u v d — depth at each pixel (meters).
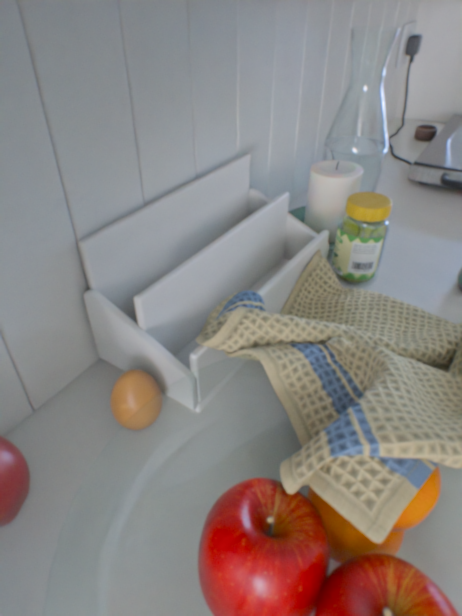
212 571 0.234
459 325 0.398
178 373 0.364
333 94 0.745
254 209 0.567
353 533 0.263
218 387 0.409
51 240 0.352
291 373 0.333
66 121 0.328
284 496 0.258
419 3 0.992
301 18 0.571
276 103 0.589
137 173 0.409
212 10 0.423
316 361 0.342
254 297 0.406
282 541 0.234
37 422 0.391
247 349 0.348
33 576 0.292
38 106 0.306
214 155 0.506
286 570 0.221
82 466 0.356
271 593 0.220
